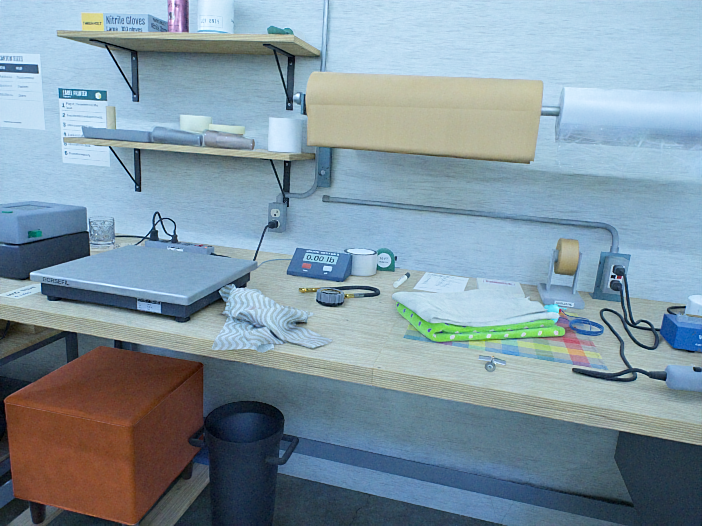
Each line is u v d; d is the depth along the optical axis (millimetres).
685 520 1130
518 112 1278
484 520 1880
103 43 1681
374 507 1909
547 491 1747
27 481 1497
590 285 1619
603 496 1751
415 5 1578
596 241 1588
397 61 1625
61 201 2058
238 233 1890
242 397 2035
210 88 1801
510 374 981
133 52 1840
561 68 1514
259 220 1858
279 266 1659
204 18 1520
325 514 1857
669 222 1527
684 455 1172
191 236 1942
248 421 1822
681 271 1546
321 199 1783
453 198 1670
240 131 1684
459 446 1846
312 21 1665
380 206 1719
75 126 1969
